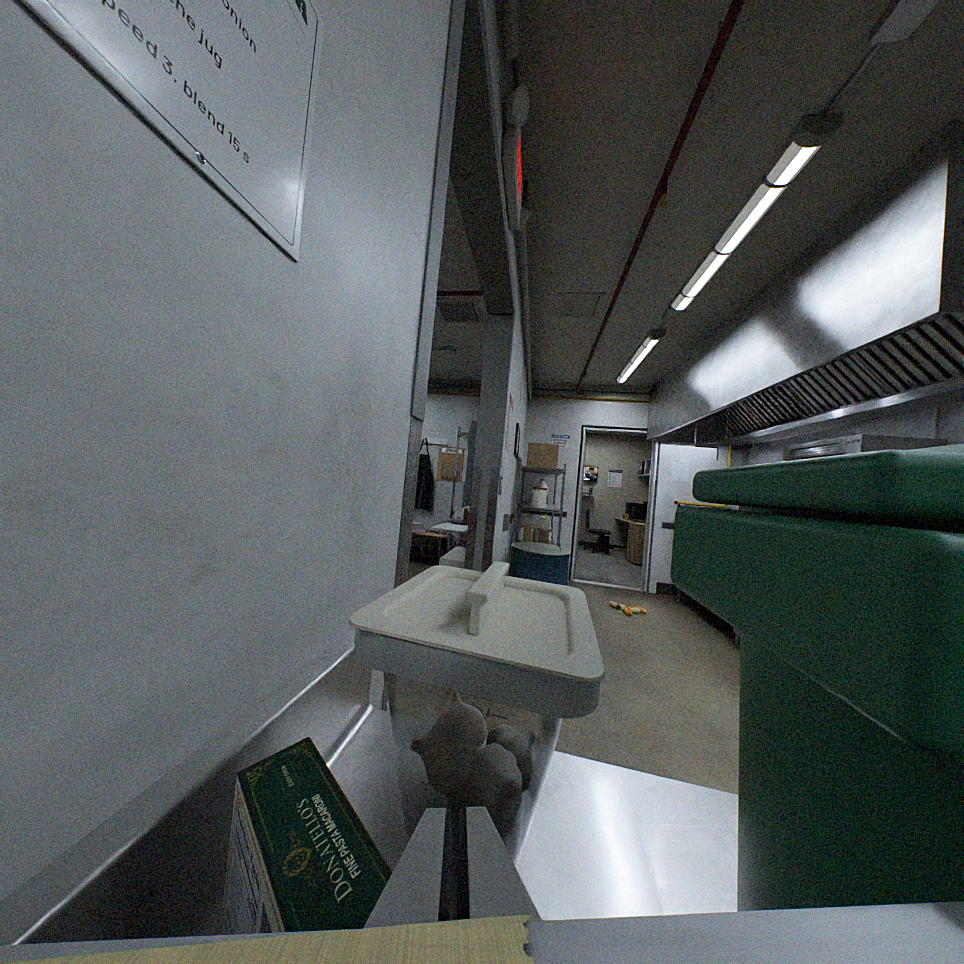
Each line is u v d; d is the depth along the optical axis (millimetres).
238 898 151
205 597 211
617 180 1490
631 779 334
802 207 1535
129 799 179
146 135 161
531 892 232
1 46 118
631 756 1457
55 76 131
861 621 62
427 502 4584
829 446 2272
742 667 157
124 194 155
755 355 2115
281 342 253
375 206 365
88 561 154
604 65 1096
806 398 2743
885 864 80
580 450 4410
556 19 999
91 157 143
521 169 1248
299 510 289
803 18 950
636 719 1705
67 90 134
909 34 935
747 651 147
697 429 4022
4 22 118
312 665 316
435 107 503
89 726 159
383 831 263
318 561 322
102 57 141
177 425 186
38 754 143
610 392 4213
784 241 1737
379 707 498
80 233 142
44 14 125
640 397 4171
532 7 979
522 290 1962
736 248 1760
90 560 154
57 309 137
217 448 210
